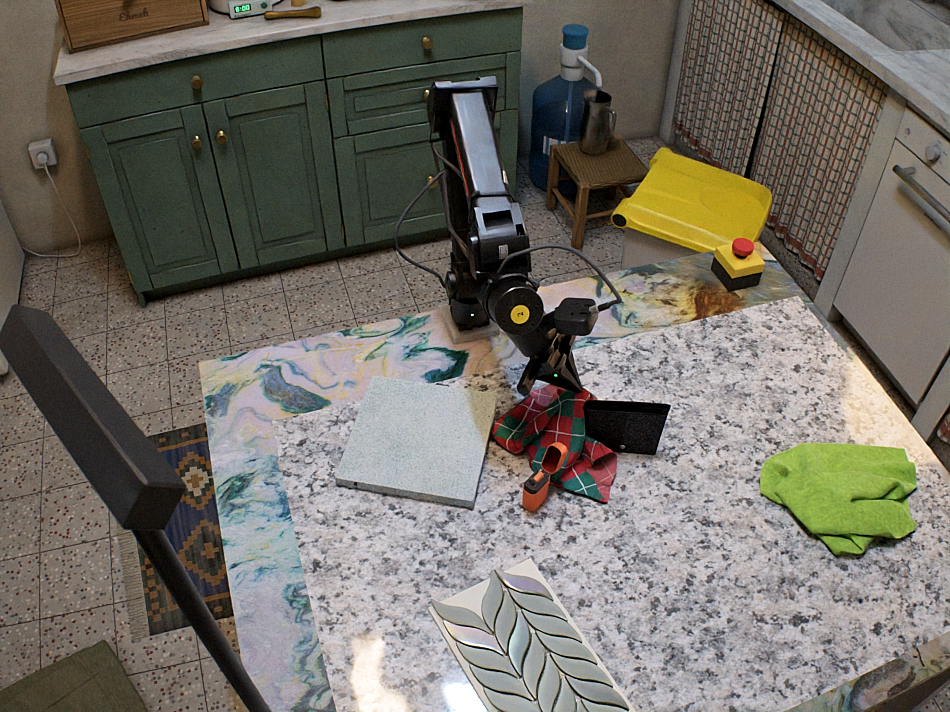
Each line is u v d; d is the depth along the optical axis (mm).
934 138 1852
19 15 2163
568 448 1143
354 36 2136
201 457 2149
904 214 2035
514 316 987
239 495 1131
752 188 2308
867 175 2157
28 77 2310
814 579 1035
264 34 2028
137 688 1691
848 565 1047
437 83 1073
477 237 1023
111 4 1943
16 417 2239
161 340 2465
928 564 1042
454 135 1091
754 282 1442
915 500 1119
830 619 992
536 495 1084
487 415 1211
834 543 1055
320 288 2633
